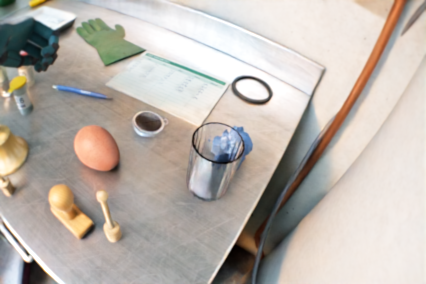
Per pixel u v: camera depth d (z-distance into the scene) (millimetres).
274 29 560
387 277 220
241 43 613
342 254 313
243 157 443
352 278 280
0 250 920
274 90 592
